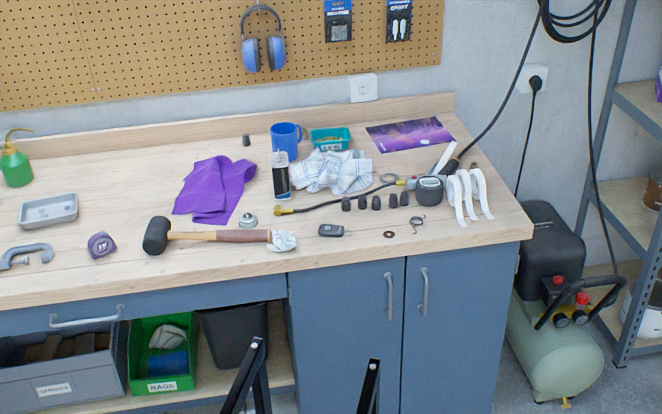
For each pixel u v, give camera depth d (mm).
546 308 2150
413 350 1813
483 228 1593
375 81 1994
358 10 1883
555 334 2079
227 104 2015
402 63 1998
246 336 2089
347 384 1853
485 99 2142
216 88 1954
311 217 1665
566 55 2094
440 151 1900
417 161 1863
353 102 2024
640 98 2068
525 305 2166
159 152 1975
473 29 1996
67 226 1684
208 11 1820
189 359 2084
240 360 2158
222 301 1605
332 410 1909
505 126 2213
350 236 1593
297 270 1585
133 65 1876
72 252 1594
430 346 1814
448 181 1675
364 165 1808
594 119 2252
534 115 2206
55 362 1969
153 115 1999
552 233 2137
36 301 1499
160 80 1913
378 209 1675
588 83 2056
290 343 2067
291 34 1894
